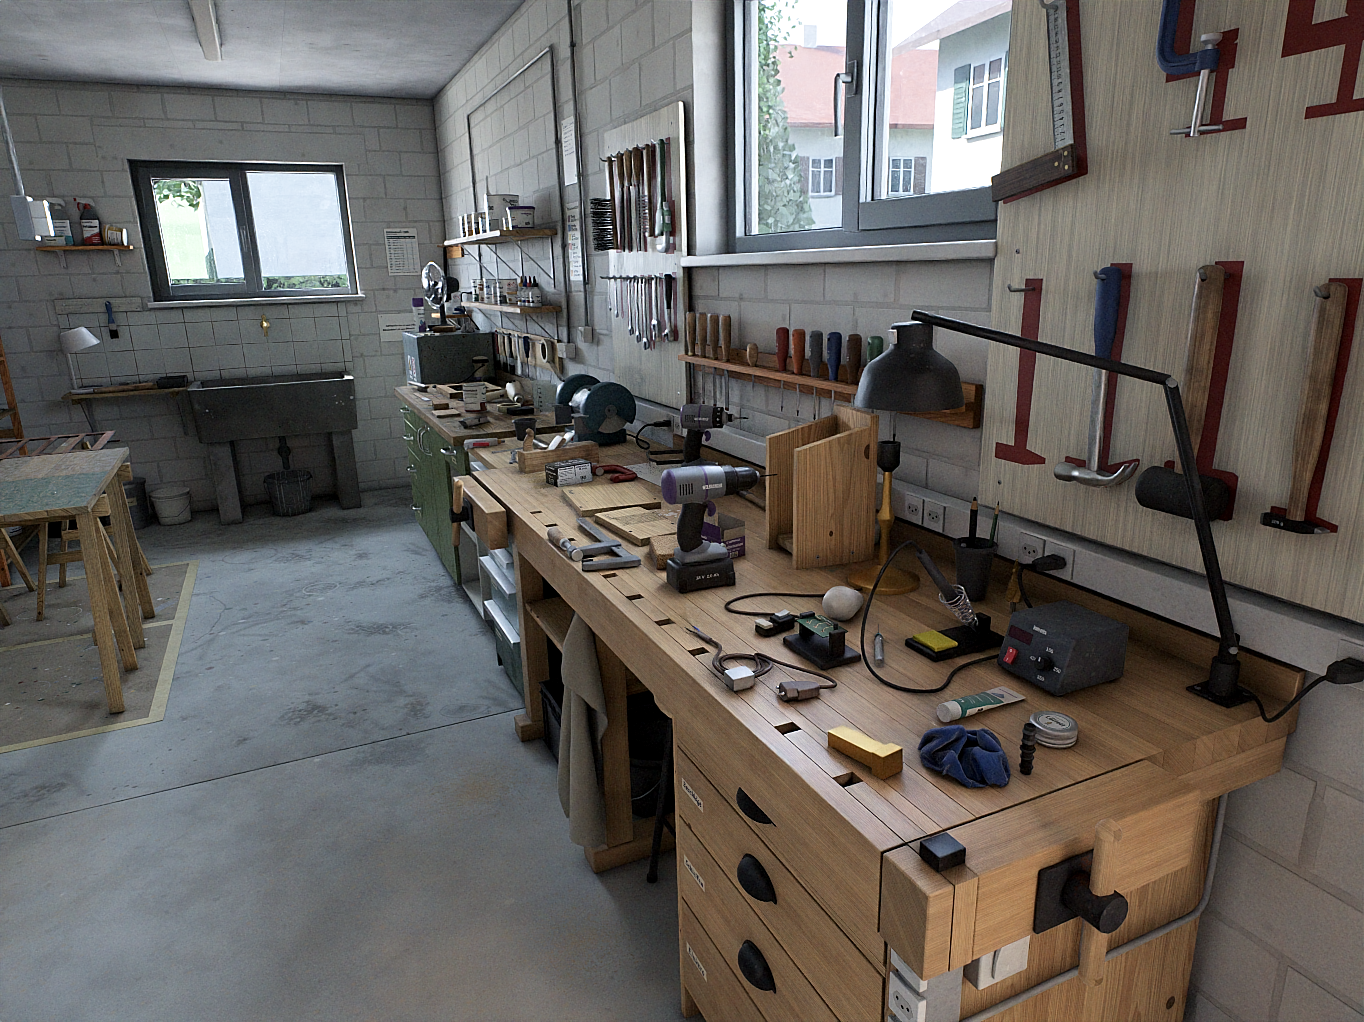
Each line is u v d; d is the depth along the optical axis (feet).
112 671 9.928
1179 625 4.174
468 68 15.447
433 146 18.860
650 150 8.721
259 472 18.964
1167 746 3.422
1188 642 4.120
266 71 15.698
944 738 3.301
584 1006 5.828
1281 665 3.742
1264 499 3.659
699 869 5.083
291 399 17.330
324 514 18.106
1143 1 3.840
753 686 4.003
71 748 9.249
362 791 8.331
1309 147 3.322
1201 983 4.390
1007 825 2.972
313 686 10.499
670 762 6.626
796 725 3.662
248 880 7.141
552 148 11.849
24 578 13.906
